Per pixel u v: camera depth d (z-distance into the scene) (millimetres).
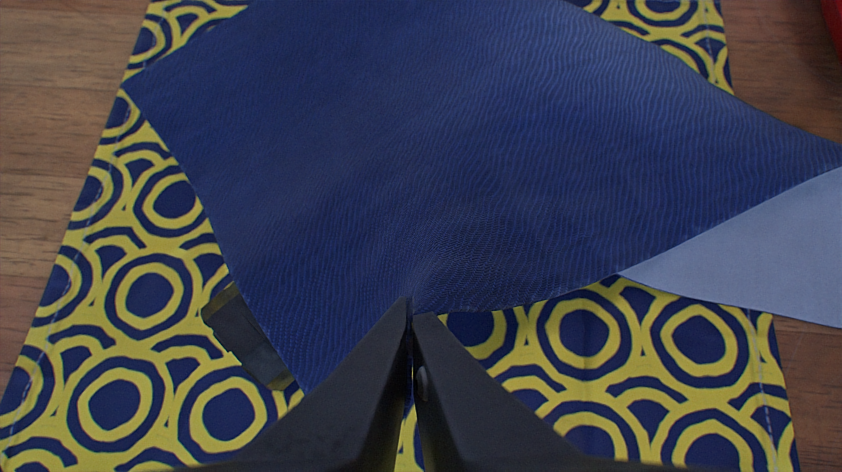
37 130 223
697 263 192
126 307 193
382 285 143
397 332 106
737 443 171
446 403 82
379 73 211
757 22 234
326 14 232
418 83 197
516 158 162
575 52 188
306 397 83
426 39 209
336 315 148
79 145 220
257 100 223
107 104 227
